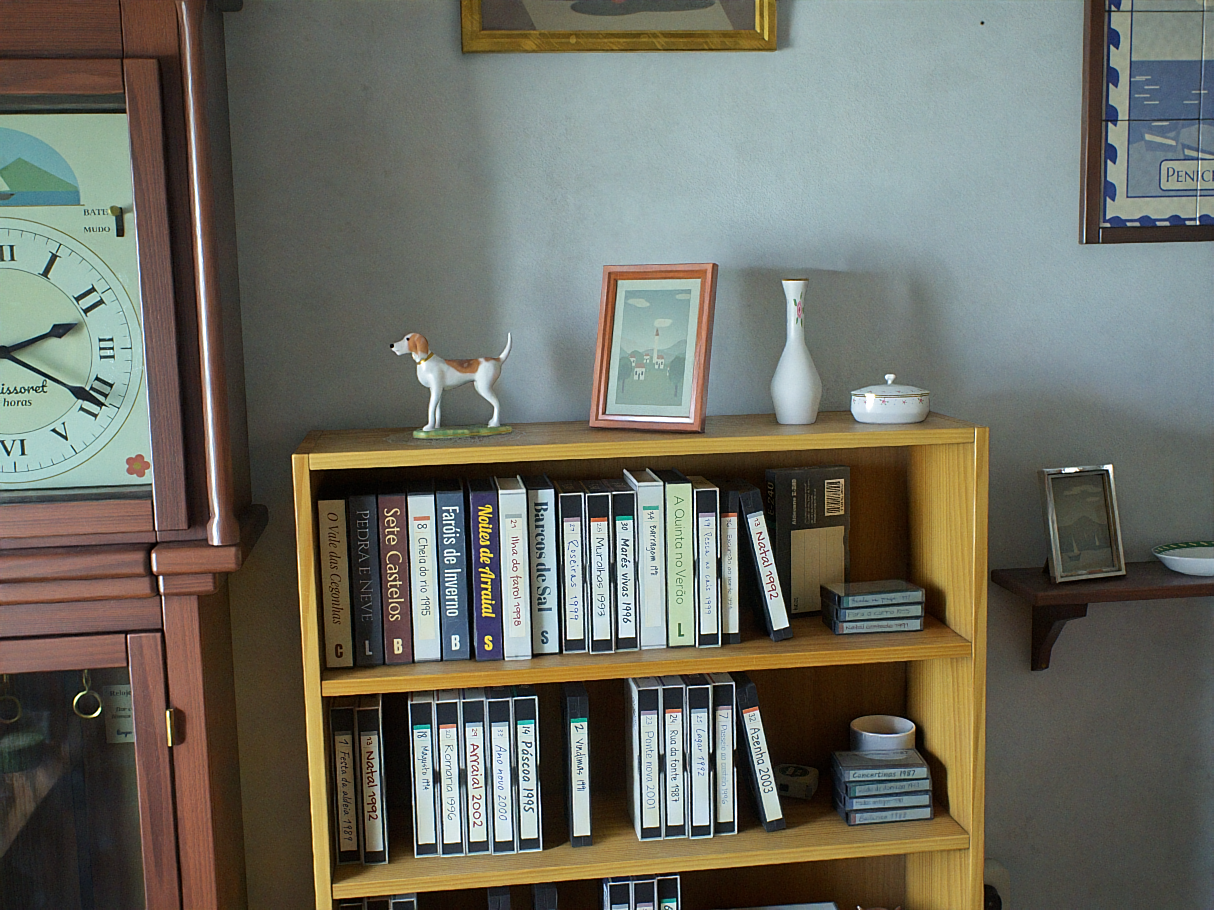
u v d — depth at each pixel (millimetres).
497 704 1671
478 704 1673
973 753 1705
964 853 1742
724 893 1938
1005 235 1895
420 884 1637
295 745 1858
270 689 1844
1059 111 1882
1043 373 1927
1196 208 1913
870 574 1906
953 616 1745
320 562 1620
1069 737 2003
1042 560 1963
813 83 1834
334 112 1760
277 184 1762
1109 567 1878
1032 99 1875
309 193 1769
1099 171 1880
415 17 1758
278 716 1850
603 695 1878
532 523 1651
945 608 1771
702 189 1833
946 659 1775
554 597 1666
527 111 1791
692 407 1656
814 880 1953
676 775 1721
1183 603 1999
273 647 1837
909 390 1700
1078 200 1902
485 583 1642
